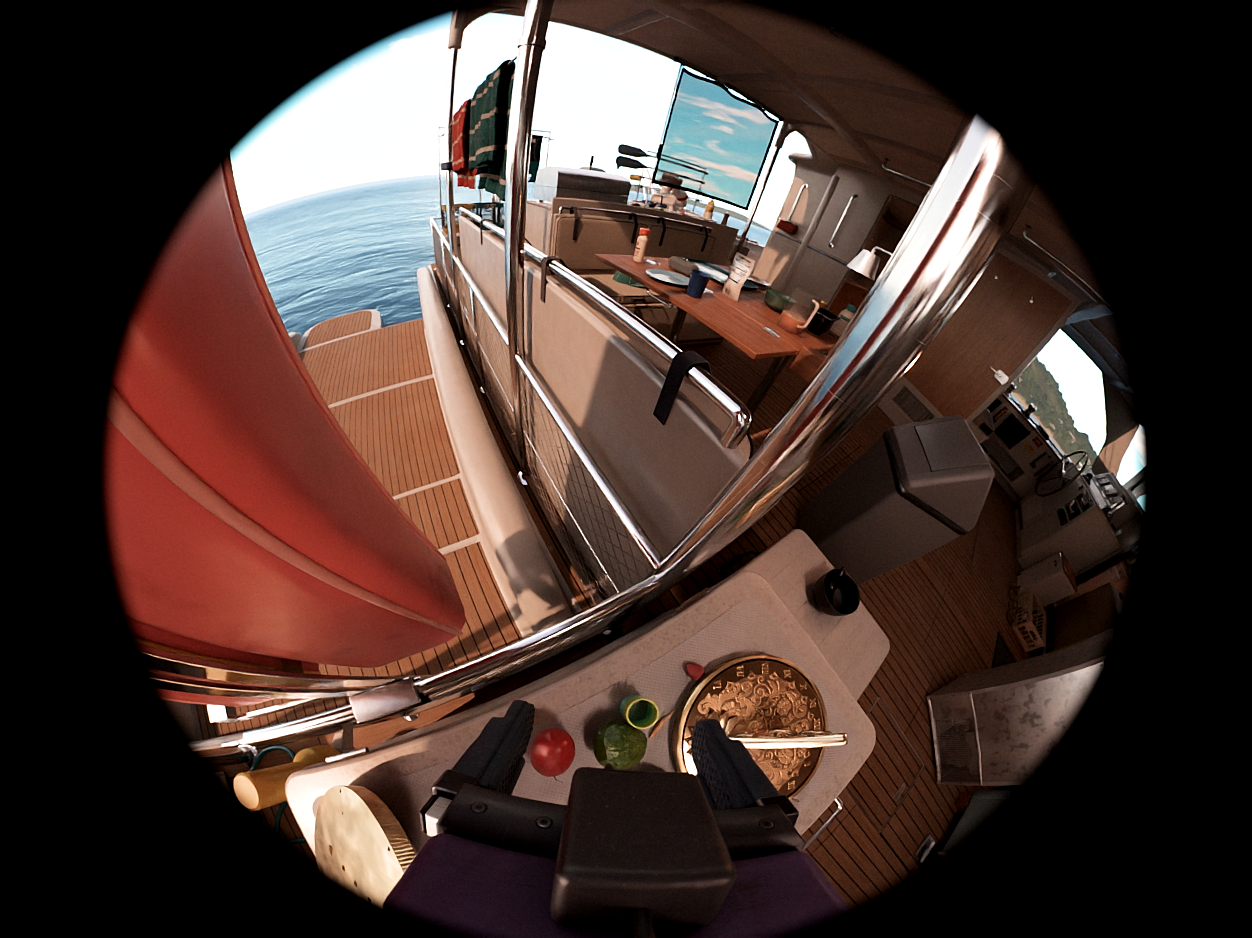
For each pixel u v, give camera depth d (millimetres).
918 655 989
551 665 839
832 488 1184
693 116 1124
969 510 642
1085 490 1062
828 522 1088
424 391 2501
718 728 117
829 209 2048
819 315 1002
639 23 445
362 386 2411
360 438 2050
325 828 115
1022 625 1048
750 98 1042
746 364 2300
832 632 690
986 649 1014
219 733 388
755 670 372
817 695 351
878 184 1540
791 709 337
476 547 1272
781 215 2749
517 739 95
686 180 1516
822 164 1936
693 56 700
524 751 110
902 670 940
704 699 339
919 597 1201
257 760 332
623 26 478
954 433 705
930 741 709
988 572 1410
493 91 310
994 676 654
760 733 299
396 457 2019
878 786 610
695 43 568
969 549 1516
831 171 1969
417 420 2276
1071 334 1218
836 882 346
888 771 648
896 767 654
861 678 609
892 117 594
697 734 124
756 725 320
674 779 52
